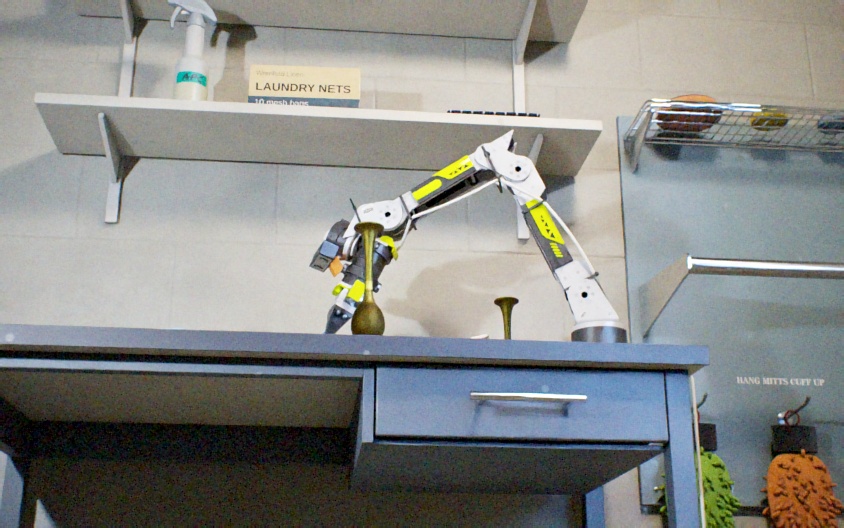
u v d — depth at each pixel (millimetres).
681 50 2542
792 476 2156
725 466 2159
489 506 2146
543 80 2480
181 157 2307
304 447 2087
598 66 2506
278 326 2226
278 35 2451
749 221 2390
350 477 1975
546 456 1683
